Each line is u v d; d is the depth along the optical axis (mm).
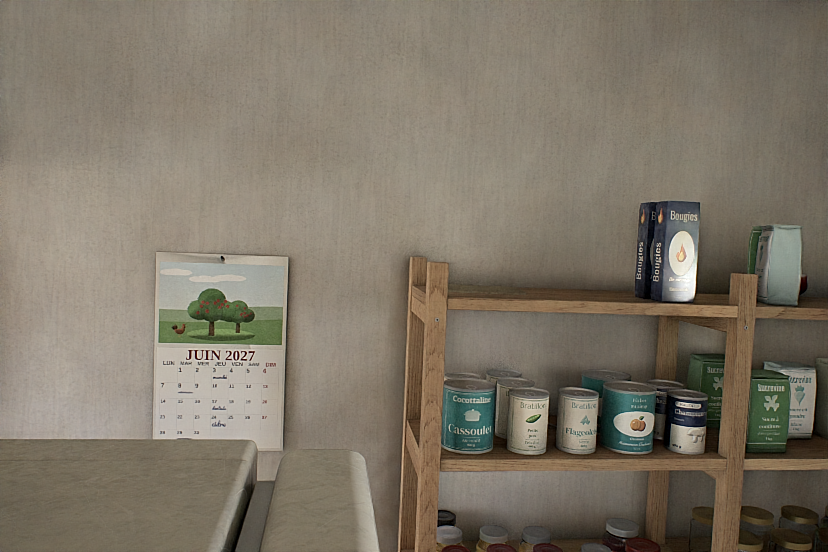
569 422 1237
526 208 1469
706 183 1520
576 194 1482
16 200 1331
